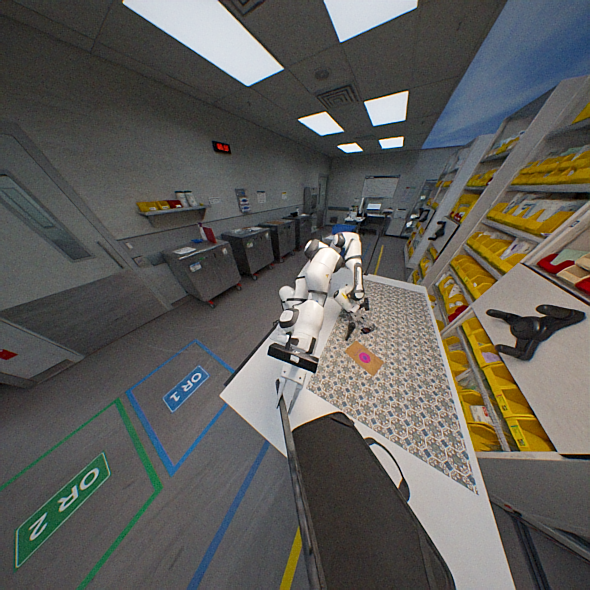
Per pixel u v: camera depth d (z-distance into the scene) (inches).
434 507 18.56
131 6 35.05
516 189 44.77
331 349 37.87
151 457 41.72
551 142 37.84
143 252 74.45
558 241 27.02
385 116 94.23
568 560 28.84
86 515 33.86
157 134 65.23
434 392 29.35
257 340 75.04
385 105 81.52
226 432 46.27
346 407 27.68
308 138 135.77
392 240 212.21
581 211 25.02
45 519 33.35
